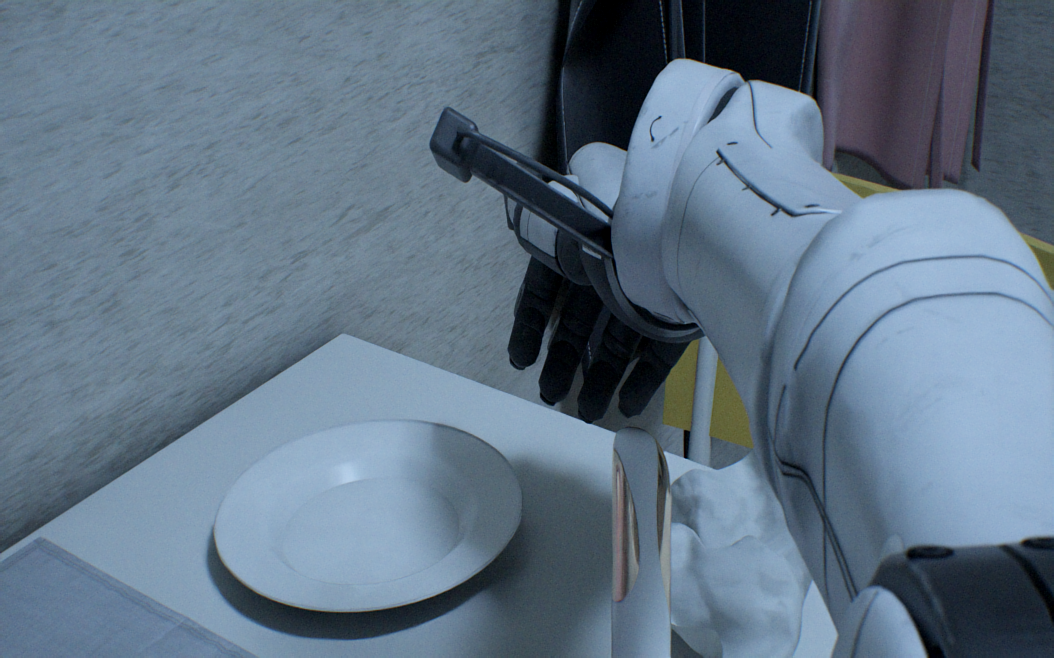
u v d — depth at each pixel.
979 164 2.051
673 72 0.655
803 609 0.928
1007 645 0.248
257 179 1.162
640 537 0.783
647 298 0.663
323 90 1.204
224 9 1.107
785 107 0.634
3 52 0.964
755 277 0.439
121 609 0.954
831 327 0.366
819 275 0.376
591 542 0.995
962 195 0.383
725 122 0.624
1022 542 0.277
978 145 2.050
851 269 0.370
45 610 0.955
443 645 0.914
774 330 0.396
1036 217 2.077
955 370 0.337
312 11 1.180
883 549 0.321
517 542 0.998
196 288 1.129
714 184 0.546
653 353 0.932
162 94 1.073
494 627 0.926
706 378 1.394
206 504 1.051
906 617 0.263
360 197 1.260
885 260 0.367
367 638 0.922
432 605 0.946
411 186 1.311
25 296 1.008
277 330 1.206
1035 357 0.340
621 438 0.768
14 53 0.971
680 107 0.641
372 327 1.300
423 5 1.285
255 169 1.158
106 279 1.060
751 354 0.421
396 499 1.036
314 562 0.979
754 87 0.646
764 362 0.397
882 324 0.354
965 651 0.247
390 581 0.938
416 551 0.985
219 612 0.950
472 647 0.911
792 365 0.375
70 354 1.046
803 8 1.553
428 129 1.317
